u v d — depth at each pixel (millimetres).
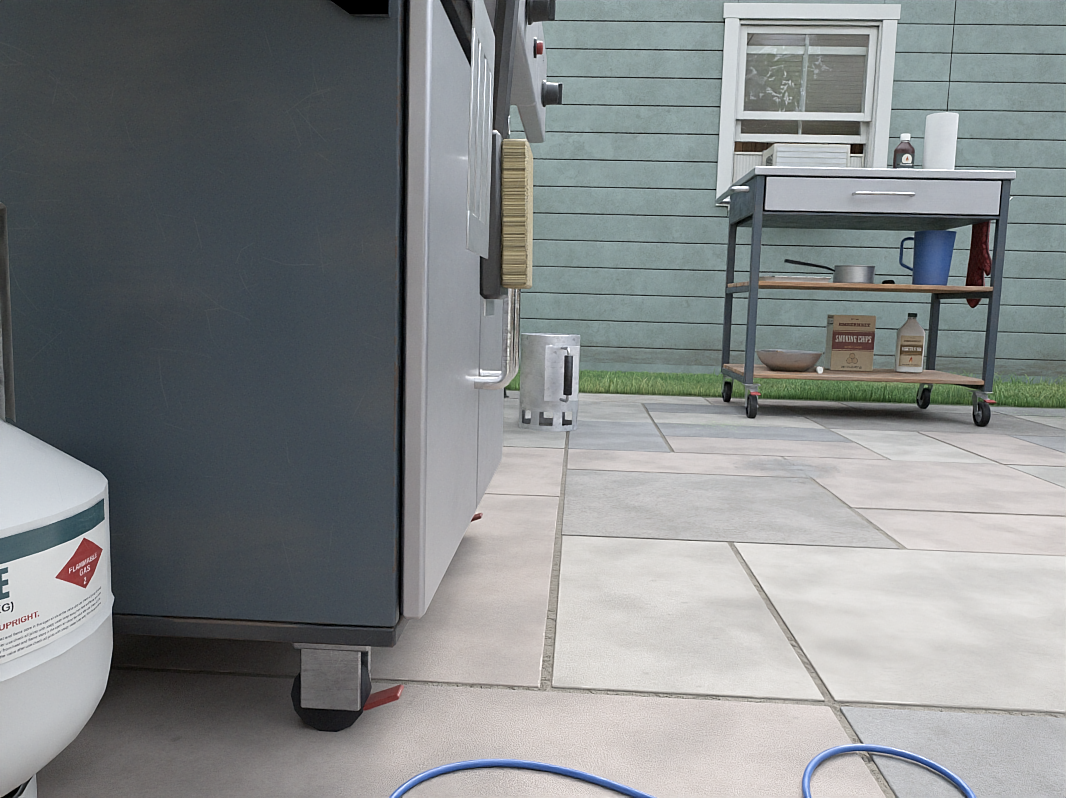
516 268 565
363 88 676
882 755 765
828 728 811
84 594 561
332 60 675
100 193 697
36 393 719
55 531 528
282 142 684
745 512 1662
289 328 701
